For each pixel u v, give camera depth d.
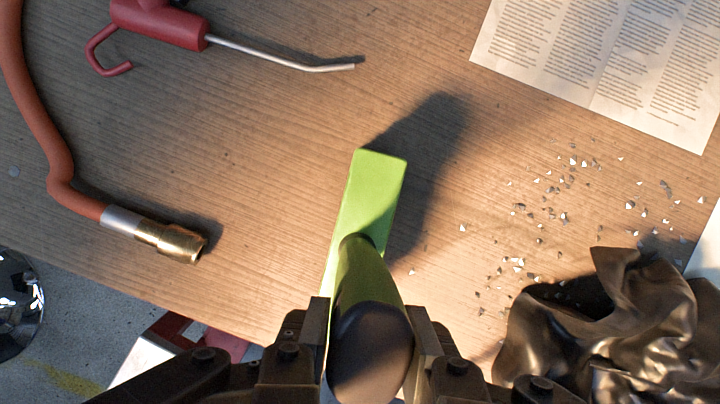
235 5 0.320
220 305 0.341
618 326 0.279
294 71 0.326
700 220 0.352
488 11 0.328
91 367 1.202
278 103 0.328
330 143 0.333
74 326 1.189
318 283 0.343
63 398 1.207
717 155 0.348
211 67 0.323
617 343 0.338
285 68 0.326
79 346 1.195
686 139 0.344
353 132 0.333
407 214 0.341
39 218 0.328
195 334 1.206
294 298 0.343
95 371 1.203
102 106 0.322
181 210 0.332
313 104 0.329
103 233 0.331
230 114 0.327
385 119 0.333
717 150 0.347
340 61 0.327
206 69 0.323
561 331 0.351
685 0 0.334
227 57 0.323
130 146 0.326
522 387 0.097
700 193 0.350
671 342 0.307
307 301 0.343
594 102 0.338
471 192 0.341
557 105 0.338
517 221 0.345
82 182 0.327
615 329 0.284
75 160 0.325
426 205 0.341
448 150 0.337
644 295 0.297
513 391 0.097
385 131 0.334
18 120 0.321
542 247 0.348
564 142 0.341
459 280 0.348
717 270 0.356
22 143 0.322
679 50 0.337
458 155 0.338
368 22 0.325
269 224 0.336
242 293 0.341
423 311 0.138
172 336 0.423
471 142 0.338
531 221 0.346
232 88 0.325
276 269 0.340
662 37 0.336
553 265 0.350
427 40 0.329
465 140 0.337
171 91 0.324
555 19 0.331
